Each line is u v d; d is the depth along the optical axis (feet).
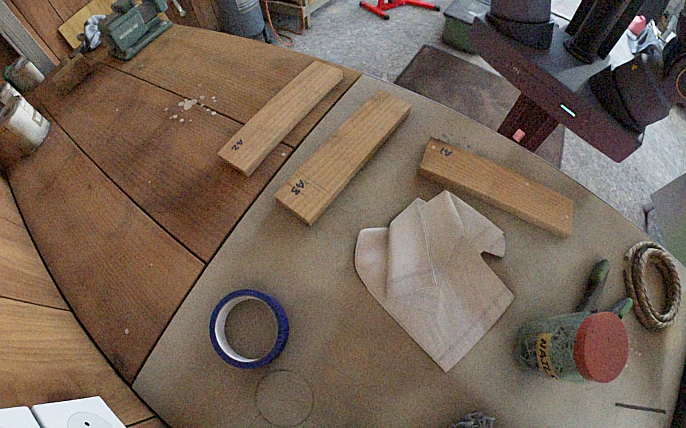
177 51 1.806
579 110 1.367
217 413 0.925
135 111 1.562
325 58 6.100
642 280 0.989
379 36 6.464
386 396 0.955
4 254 0.860
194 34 1.891
